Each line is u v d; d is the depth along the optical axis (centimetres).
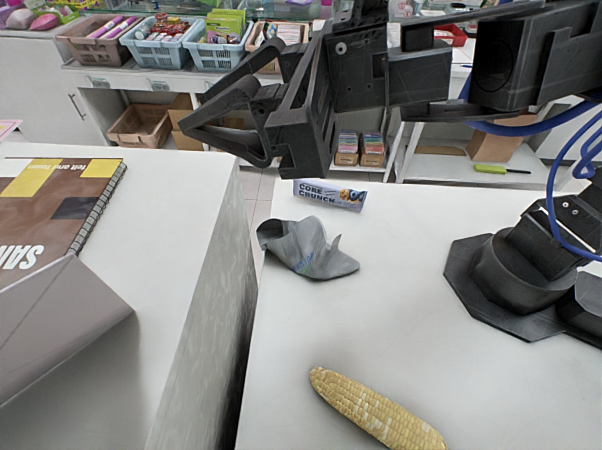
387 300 50.1
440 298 50.6
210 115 18.4
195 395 28.4
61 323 15.0
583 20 14.8
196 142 200.2
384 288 51.6
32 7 164.2
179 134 195.6
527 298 45.1
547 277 43.8
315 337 45.6
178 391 24.2
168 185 35.8
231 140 19.7
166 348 23.3
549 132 211.3
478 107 18.7
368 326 47.0
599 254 38.7
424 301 50.2
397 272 53.8
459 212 64.5
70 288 12.2
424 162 207.0
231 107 17.1
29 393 21.0
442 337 46.2
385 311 48.8
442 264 55.3
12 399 20.8
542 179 198.6
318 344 44.9
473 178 197.0
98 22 179.4
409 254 56.6
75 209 31.0
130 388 21.4
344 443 37.0
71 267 10.7
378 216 62.9
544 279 44.0
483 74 17.2
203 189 35.6
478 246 57.1
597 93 17.4
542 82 15.7
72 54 171.8
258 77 160.1
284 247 51.1
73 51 158.1
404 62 16.9
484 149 201.7
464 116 17.9
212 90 23.3
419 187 69.5
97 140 204.8
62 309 13.5
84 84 166.6
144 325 24.5
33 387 21.3
